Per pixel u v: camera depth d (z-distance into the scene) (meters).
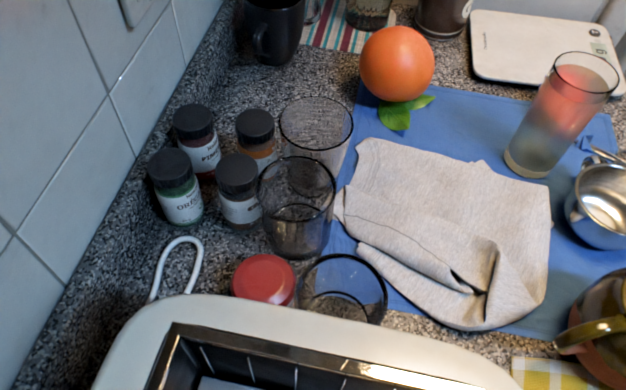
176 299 0.285
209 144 0.517
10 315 0.355
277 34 0.629
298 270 0.507
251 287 0.428
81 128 0.399
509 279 0.475
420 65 0.577
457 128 0.638
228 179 0.456
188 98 0.559
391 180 0.576
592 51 0.720
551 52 0.714
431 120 0.645
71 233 0.414
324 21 0.763
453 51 0.734
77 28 0.369
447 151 0.613
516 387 0.265
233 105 0.646
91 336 0.437
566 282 0.512
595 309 0.416
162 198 0.478
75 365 0.419
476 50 0.710
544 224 0.521
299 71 0.692
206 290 0.490
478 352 0.464
